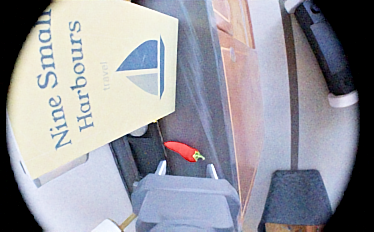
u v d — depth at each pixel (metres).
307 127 0.882
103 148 0.451
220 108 0.253
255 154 0.587
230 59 0.338
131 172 0.467
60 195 0.343
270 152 1.053
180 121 0.305
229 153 0.271
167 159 0.361
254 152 0.567
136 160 0.415
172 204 0.139
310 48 0.751
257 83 0.719
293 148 0.963
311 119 0.858
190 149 0.290
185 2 0.225
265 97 0.963
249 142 0.486
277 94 0.920
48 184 0.323
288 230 0.667
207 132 0.280
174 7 0.237
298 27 0.747
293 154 0.973
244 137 0.425
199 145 0.299
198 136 0.294
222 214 0.130
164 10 0.247
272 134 1.010
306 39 0.747
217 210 0.134
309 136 0.890
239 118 0.383
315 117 0.842
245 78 0.472
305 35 0.689
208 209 0.135
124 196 0.502
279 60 0.856
